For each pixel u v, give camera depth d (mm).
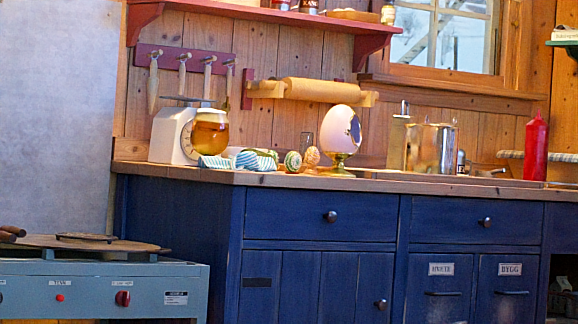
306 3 4472
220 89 4453
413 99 4906
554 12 5325
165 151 4072
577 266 5072
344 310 3997
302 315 3910
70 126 4115
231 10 4224
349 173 4013
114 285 3538
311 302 3926
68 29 4096
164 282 3624
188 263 3783
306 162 4120
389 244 4086
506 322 4381
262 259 3822
